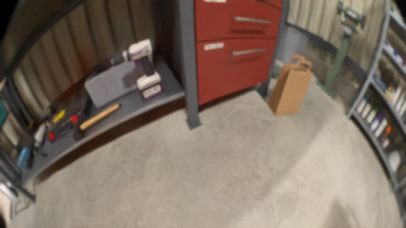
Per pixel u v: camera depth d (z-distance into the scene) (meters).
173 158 0.598
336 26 0.745
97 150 0.603
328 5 0.679
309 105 0.868
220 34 0.447
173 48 0.711
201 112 0.793
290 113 0.787
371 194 0.278
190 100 0.596
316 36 1.058
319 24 0.990
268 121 0.746
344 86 0.935
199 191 0.502
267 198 0.468
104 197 0.441
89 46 0.666
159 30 0.829
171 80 0.679
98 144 0.631
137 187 0.497
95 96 0.492
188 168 0.568
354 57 0.684
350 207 0.319
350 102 0.902
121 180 0.509
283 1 0.429
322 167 0.522
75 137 0.381
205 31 0.412
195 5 0.329
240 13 0.413
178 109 0.812
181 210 0.451
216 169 0.565
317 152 0.587
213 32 0.429
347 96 0.928
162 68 0.789
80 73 0.736
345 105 0.934
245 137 0.674
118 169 0.543
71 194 0.396
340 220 0.304
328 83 1.032
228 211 0.448
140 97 0.591
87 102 0.524
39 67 0.340
